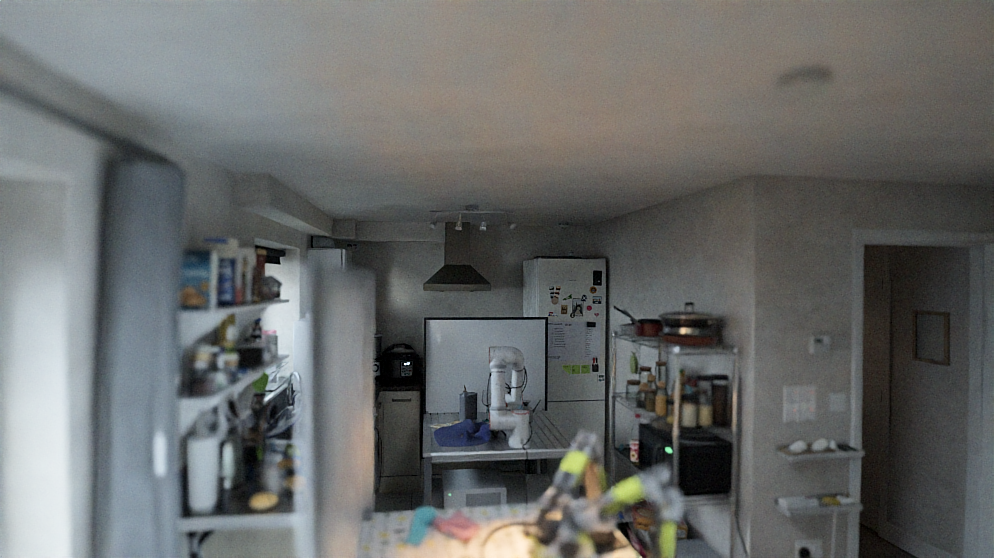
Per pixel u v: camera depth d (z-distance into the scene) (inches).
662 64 50.67
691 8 39.92
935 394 129.02
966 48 45.14
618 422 172.06
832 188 105.11
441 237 196.77
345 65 51.40
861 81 53.75
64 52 47.34
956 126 68.39
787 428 103.38
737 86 56.10
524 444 131.64
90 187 57.49
